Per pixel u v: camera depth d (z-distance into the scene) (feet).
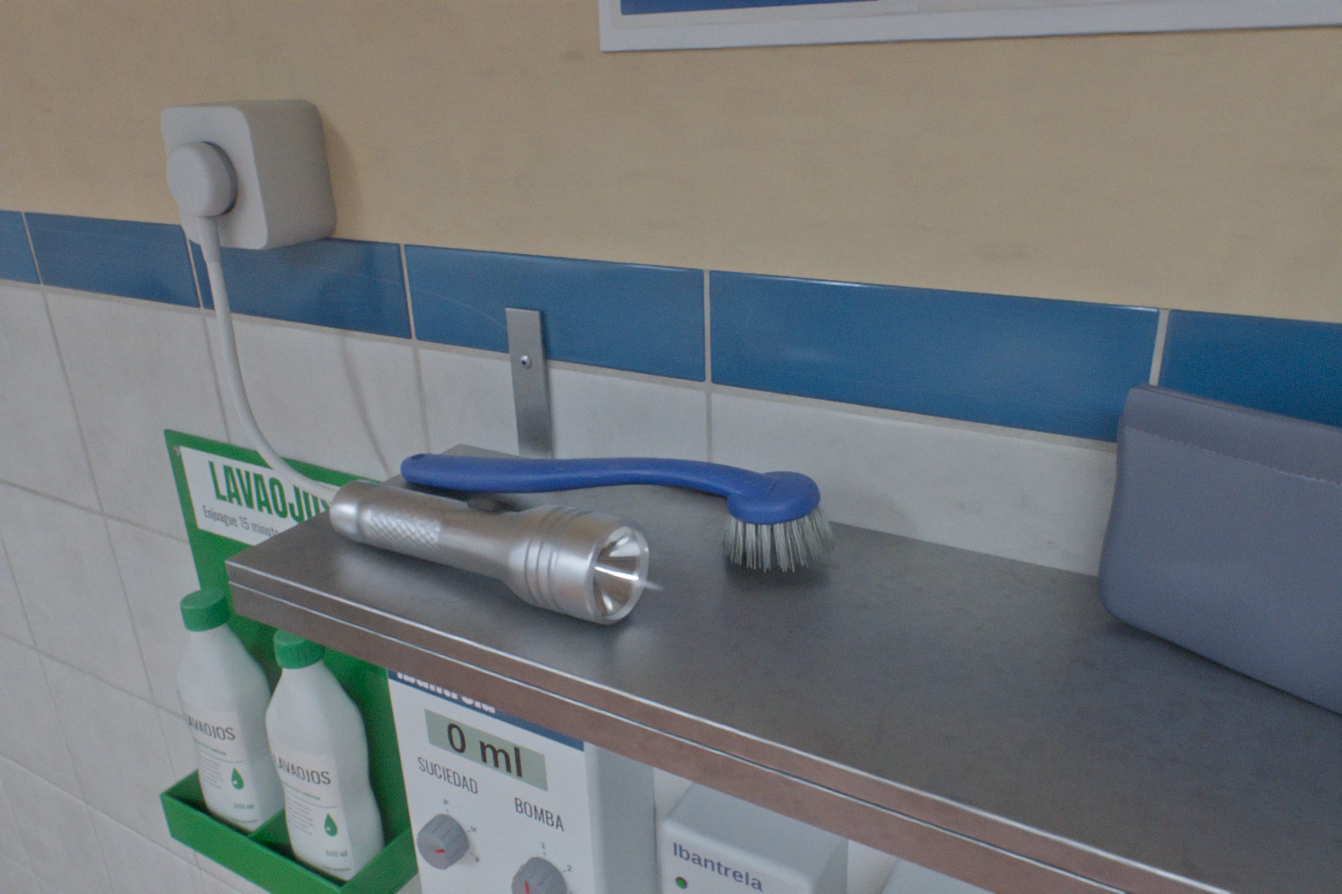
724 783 1.143
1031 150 1.264
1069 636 1.260
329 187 1.917
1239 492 1.106
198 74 2.007
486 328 1.842
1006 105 1.261
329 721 2.253
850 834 1.072
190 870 3.357
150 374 2.463
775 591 1.388
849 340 1.480
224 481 2.418
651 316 1.646
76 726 3.437
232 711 2.414
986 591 1.371
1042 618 1.302
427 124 1.749
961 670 1.199
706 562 1.474
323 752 2.249
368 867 2.334
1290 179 1.135
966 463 1.452
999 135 1.278
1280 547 1.082
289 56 1.863
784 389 1.565
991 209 1.313
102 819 3.604
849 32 1.320
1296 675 1.111
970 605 1.338
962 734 1.087
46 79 2.271
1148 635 1.257
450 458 1.753
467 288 1.833
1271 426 1.067
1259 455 1.084
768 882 1.629
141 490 2.675
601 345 1.719
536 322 1.758
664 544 1.533
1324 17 1.063
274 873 2.403
